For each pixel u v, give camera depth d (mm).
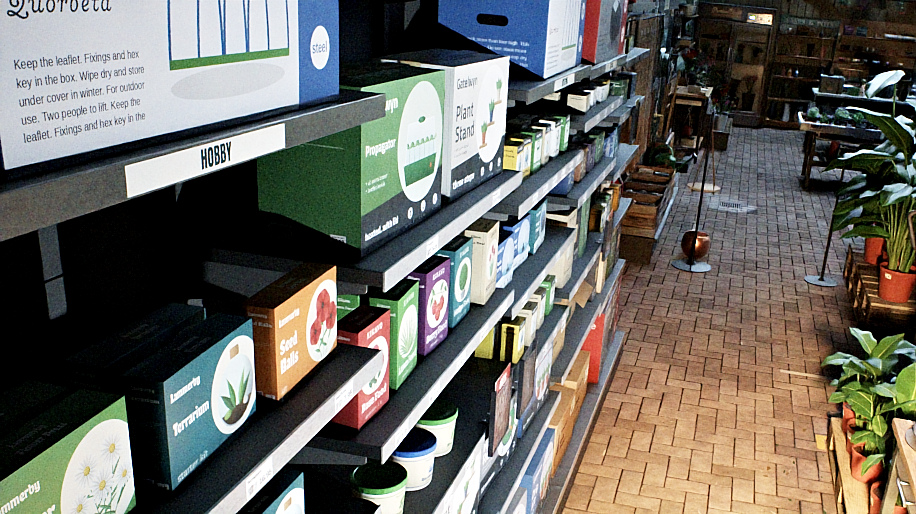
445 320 2108
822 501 4195
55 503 896
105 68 811
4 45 699
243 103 1043
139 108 865
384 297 1787
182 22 907
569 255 3605
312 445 1664
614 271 5188
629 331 6019
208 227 1666
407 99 1651
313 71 1198
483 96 2090
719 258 7849
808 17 15491
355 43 2221
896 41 15130
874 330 6196
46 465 876
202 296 1602
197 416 1115
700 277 7285
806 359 5825
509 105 2346
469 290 2281
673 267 7479
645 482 4209
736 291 7023
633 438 4609
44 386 992
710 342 5960
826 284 7369
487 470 2875
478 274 2333
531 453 3193
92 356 1073
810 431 4857
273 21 1077
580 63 3121
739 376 5471
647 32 7429
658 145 10305
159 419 1046
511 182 2289
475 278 2338
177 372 1057
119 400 981
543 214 3121
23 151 734
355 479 1948
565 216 3461
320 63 1215
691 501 4090
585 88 3667
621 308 6426
